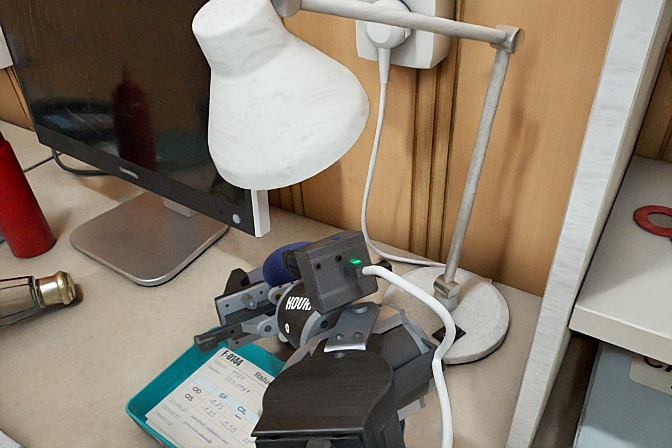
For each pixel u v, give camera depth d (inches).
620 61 9.74
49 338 23.90
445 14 19.38
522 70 19.82
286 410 9.74
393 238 28.16
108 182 34.43
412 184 25.63
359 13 13.09
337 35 23.28
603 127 10.53
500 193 23.17
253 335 17.24
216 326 23.99
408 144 24.38
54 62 26.36
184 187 24.73
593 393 19.24
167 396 20.89
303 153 11.84
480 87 21.05
